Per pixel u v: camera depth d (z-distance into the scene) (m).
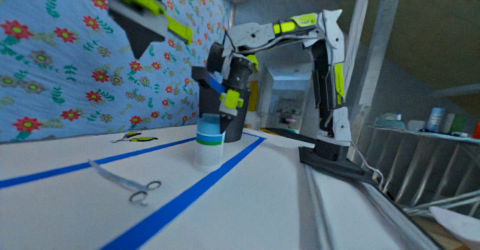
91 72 0.352
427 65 1.276
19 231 0.103
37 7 0.249
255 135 0.705
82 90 0.344
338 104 0.315
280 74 4.972
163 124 0.597
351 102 1.868
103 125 0.394
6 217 0.111
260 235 0.146
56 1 0.270
